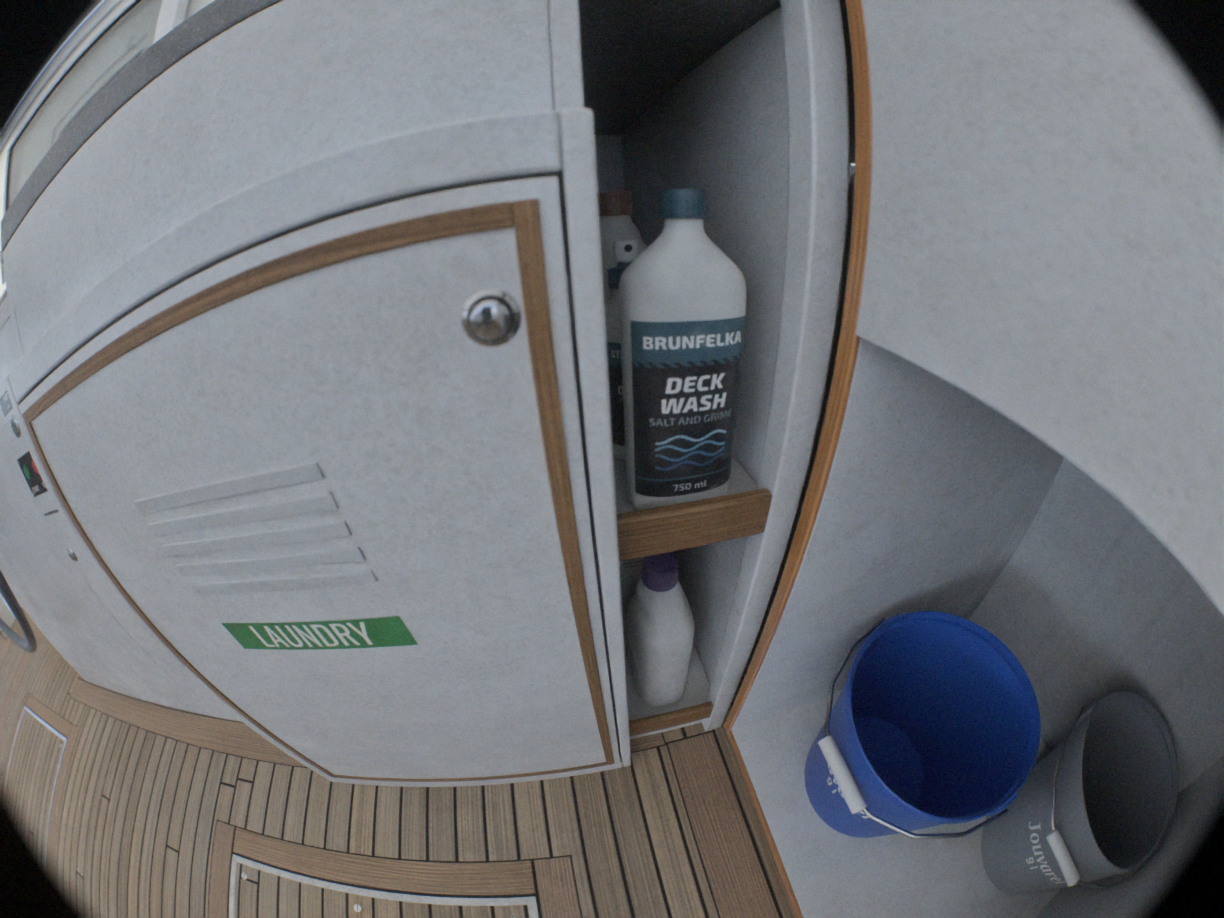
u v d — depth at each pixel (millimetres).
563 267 175
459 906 349
